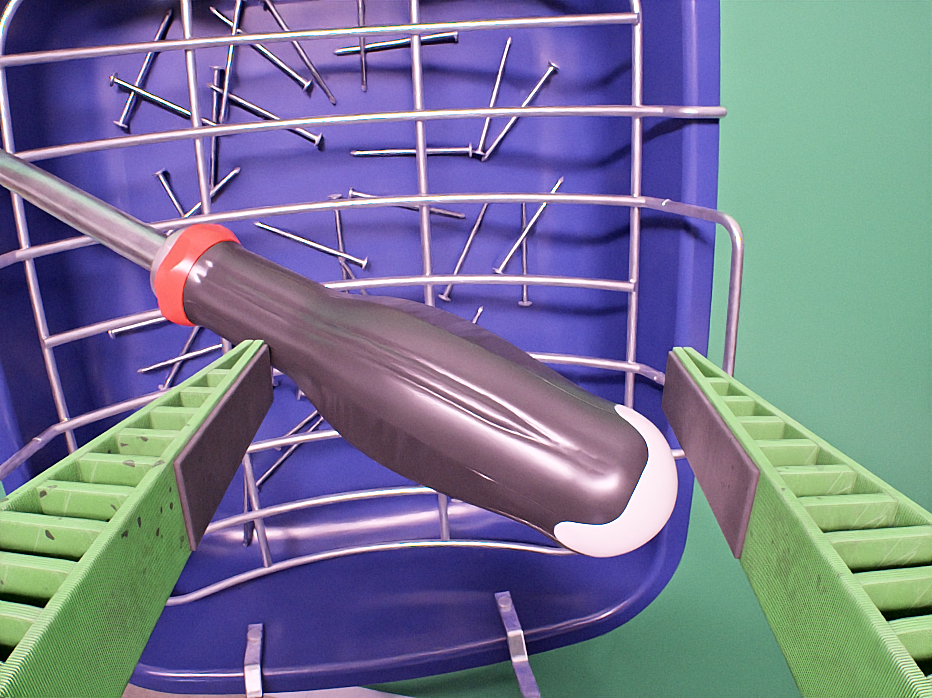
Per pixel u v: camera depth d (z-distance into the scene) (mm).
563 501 122
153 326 371
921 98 419
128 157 340
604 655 518
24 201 286
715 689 561
